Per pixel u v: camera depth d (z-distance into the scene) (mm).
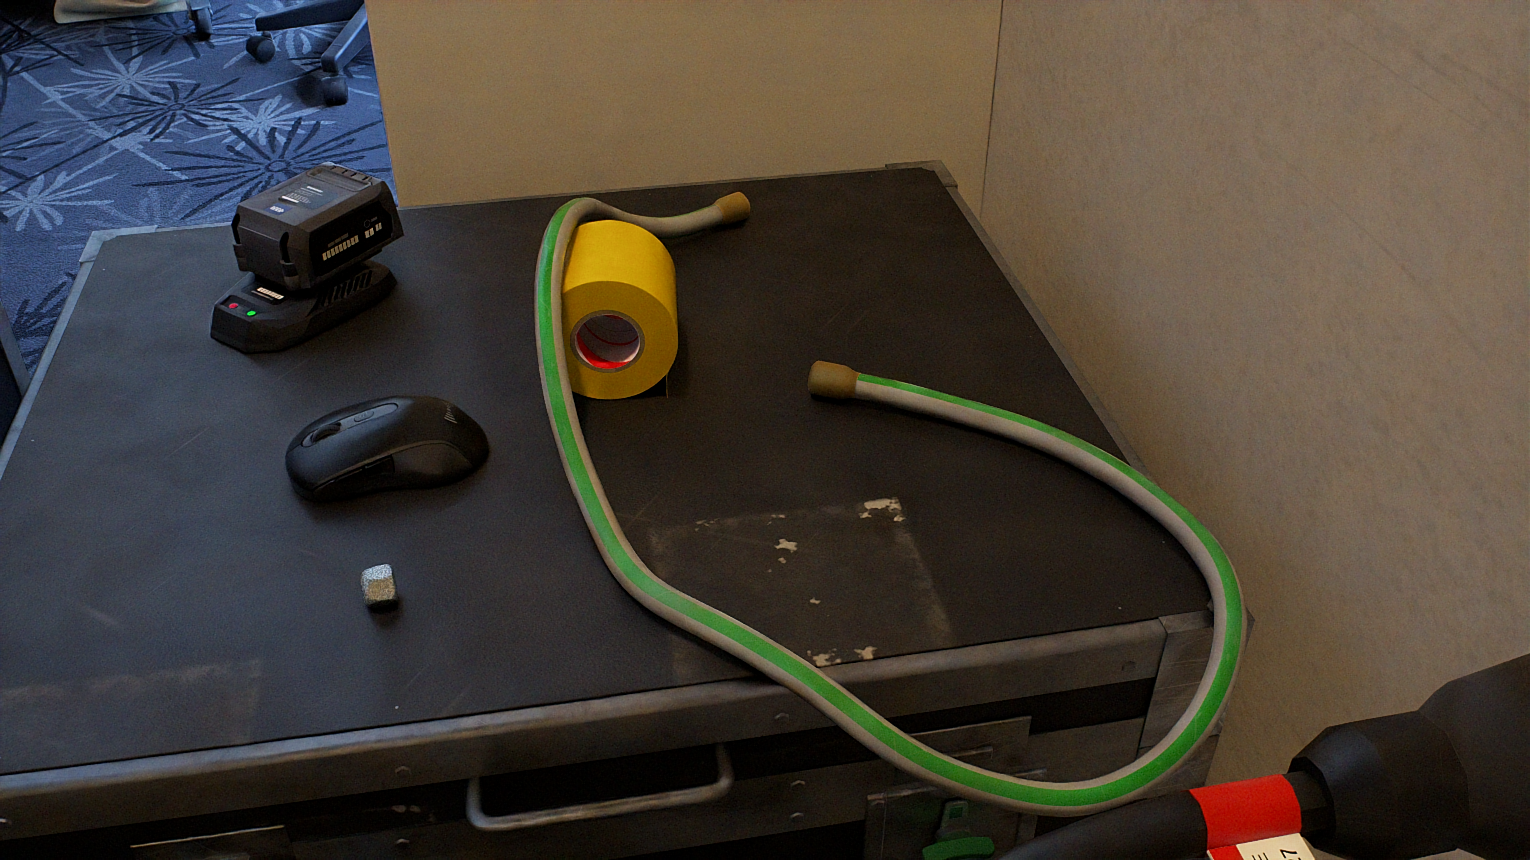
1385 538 718
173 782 603
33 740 611
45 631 668
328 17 2949
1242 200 828
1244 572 877
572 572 708
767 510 751
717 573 709
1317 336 763
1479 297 623
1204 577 694
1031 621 681
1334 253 737
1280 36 764
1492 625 638
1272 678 854
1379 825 337
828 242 1003
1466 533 651
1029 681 677
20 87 2872
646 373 827
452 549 722
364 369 862
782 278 959
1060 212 1120
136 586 696
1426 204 654
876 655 661
